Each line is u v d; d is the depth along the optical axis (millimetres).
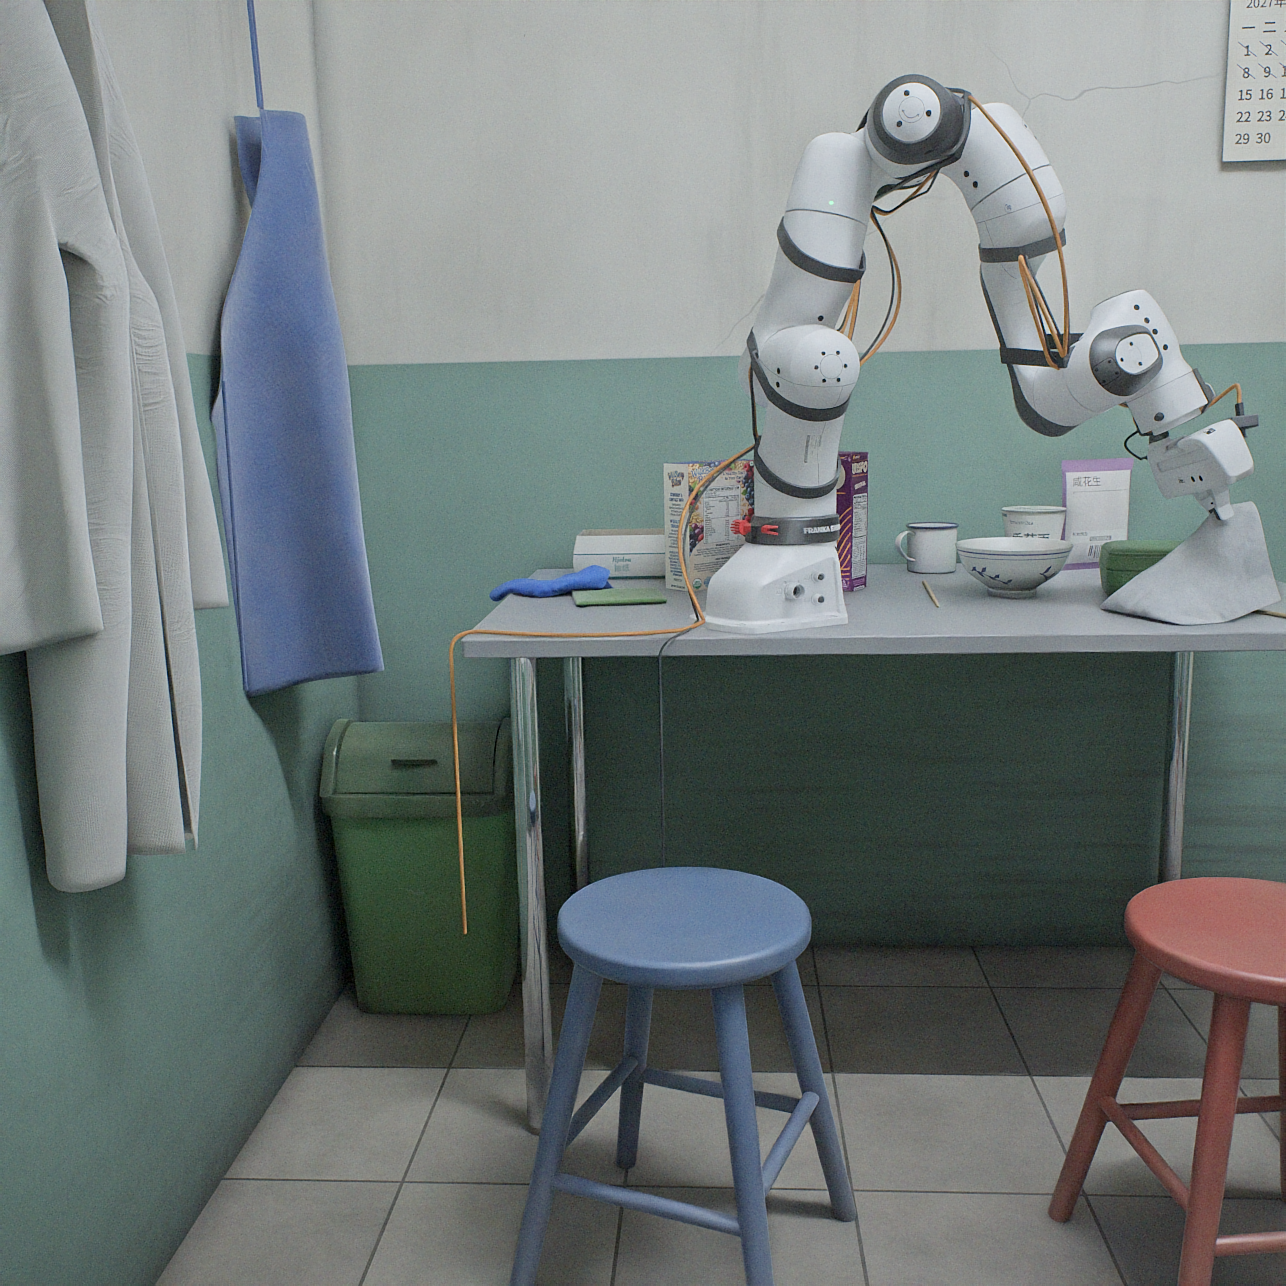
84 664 1218
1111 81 2133
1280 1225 1604
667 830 2426
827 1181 1617
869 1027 2126
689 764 2399
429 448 2319
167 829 1319
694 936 1414
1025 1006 2187
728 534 2050
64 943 1338
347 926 2194
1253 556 1696
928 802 2383
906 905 2423
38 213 1158
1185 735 2231
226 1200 1702
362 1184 1729
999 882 2403
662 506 2311
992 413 2244
